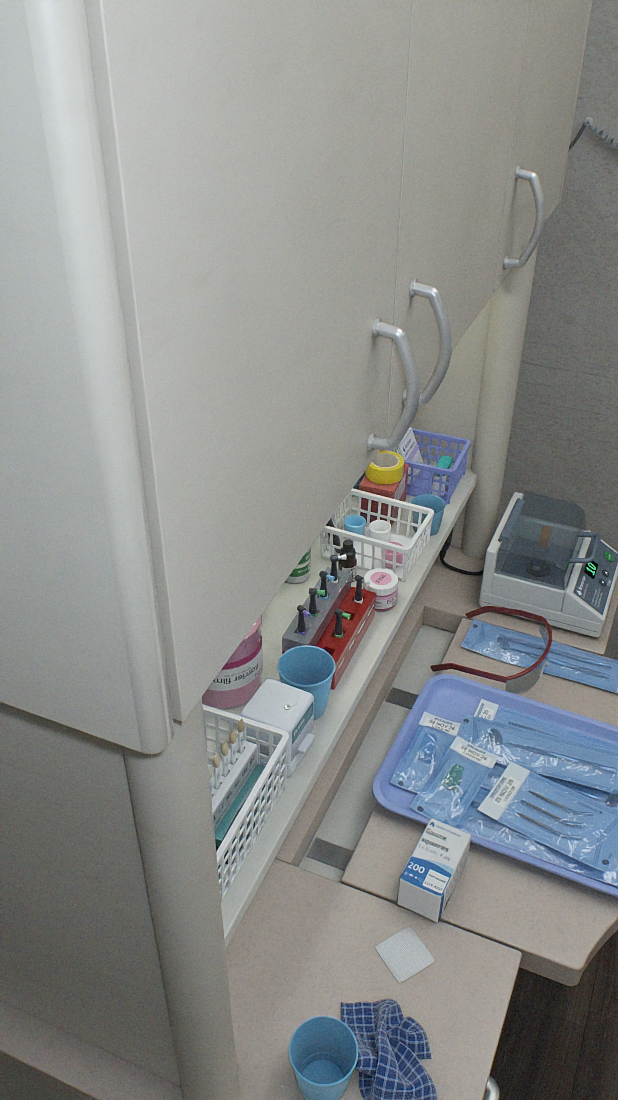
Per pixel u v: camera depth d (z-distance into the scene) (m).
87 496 0.426
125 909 0.761
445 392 1.472
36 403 0.406
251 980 1.017
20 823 0.751
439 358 0.771
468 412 1.475
